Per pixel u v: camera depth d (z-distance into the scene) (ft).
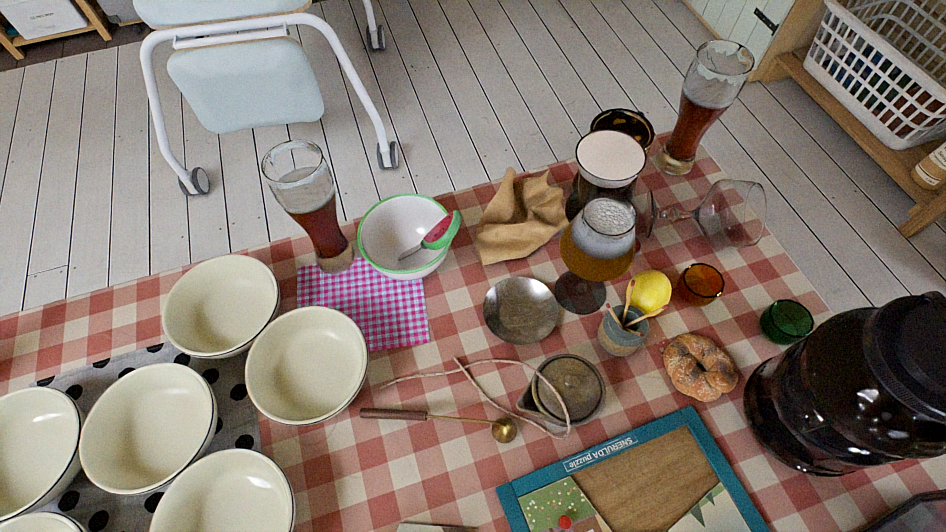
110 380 2.269
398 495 1.998
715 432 2.077
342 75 6.985
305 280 2.499
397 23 7.523
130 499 1.979
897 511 1.849
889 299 5.012
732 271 2.452
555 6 7.600
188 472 1.885
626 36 7.193
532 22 7.426
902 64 4.963
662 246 2.537
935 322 1.405
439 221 2.467
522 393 2.063
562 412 1.994
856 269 5.192
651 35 7.184
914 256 5.247
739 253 2.501
